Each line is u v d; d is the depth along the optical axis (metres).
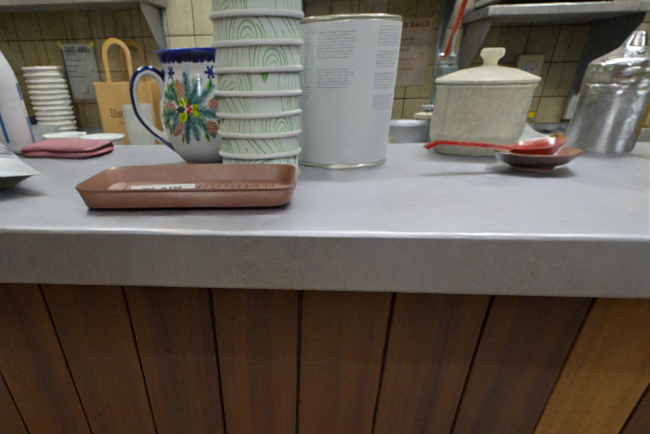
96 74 1.778
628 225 0.291
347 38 0.403
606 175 0.418
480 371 0.490
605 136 0.508
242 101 0.387
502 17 1.359
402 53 1.643
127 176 0.411
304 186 0.402
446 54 1.347
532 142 0.449
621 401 0.495
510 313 0.446
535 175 0.423
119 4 1.525
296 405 0.548
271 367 0.515
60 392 0.572
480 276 0.298
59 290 0.482
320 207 0.341
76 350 0.529
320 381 0.520
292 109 0.400
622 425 0.516
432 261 0.295
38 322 0.510
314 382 0.521
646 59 0.466
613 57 0.481
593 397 0.496
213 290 0.463
